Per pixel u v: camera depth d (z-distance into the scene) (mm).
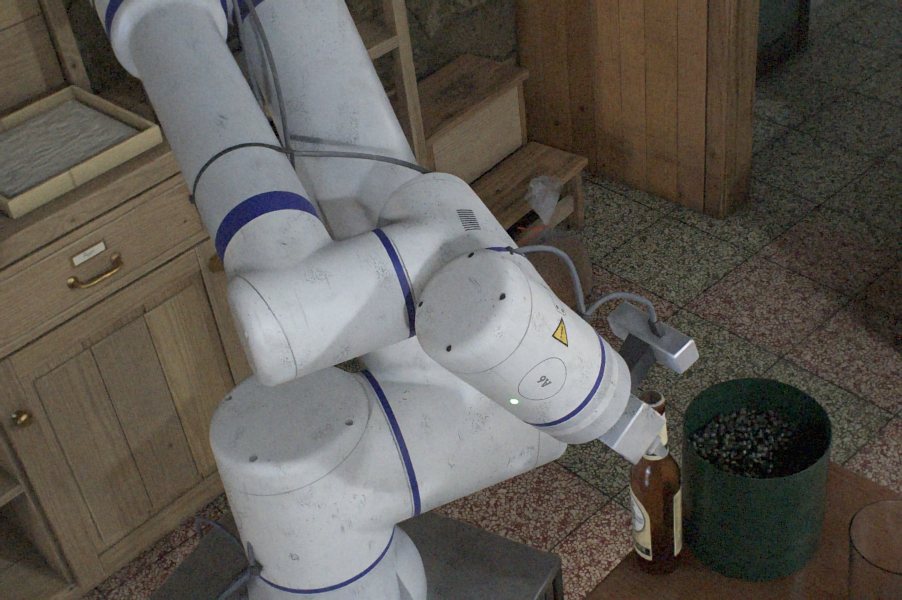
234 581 1302
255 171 1067
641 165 3379
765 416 1227
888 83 3769
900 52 3923
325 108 1270
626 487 2525
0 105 2334
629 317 1076
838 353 2787
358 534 1154
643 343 1052
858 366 2744
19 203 1999
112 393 2234
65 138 2182
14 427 2099
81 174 2066
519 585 1290
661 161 3313
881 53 3932
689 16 2984
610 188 3459
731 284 3039
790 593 1182
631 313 1078
